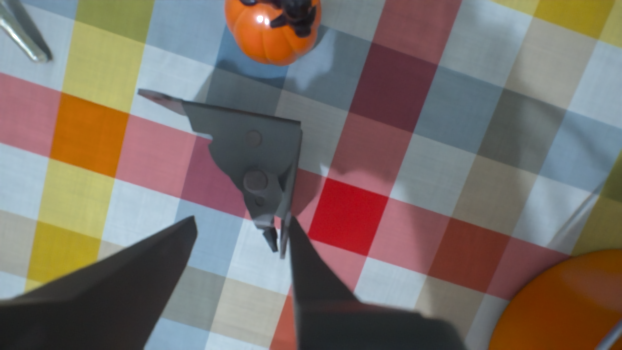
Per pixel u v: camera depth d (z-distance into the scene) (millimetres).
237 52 191
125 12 187
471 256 212
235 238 210
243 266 214
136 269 89
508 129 199
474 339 223
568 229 209
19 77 193
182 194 205
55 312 65
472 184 204
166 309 219
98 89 195
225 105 196
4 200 206
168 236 104
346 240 211
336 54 191
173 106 155
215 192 205
